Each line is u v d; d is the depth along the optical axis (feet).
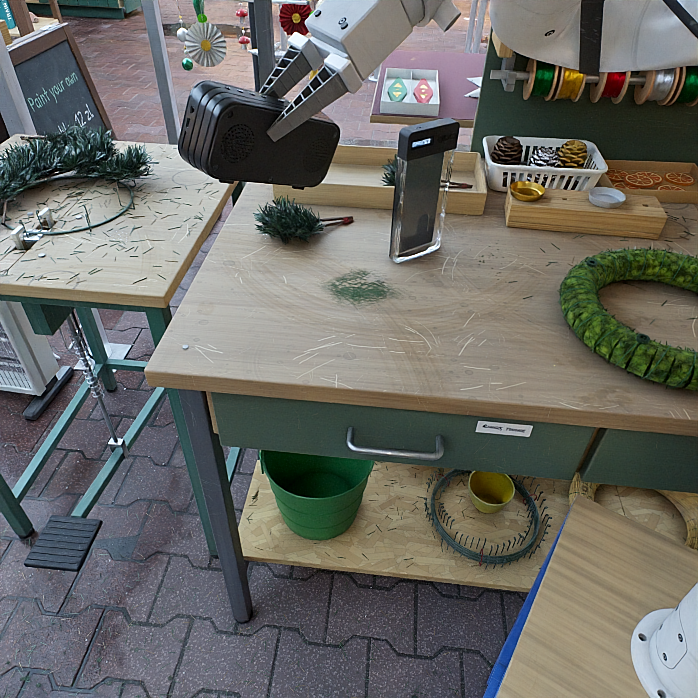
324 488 4.311
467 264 3.048
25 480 4.592
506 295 2.836
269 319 2.656
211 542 4.396
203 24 4.845
